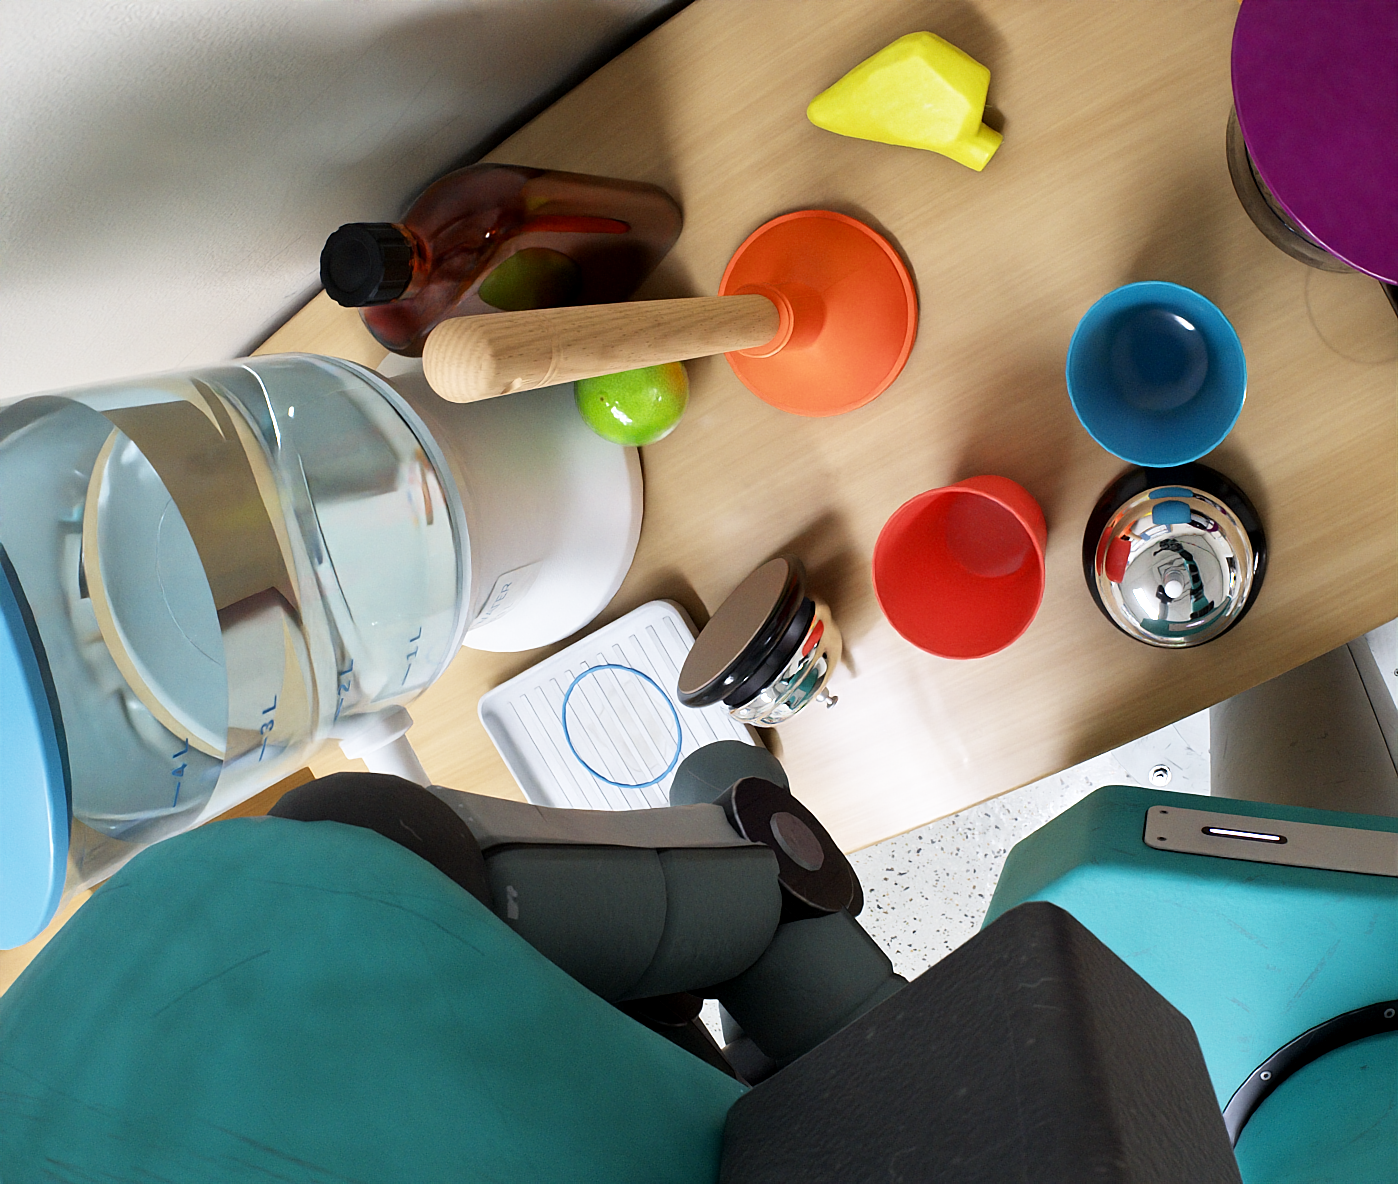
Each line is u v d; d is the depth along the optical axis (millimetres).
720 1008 131
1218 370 472
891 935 1484
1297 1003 395
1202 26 454
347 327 675
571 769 678
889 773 603
